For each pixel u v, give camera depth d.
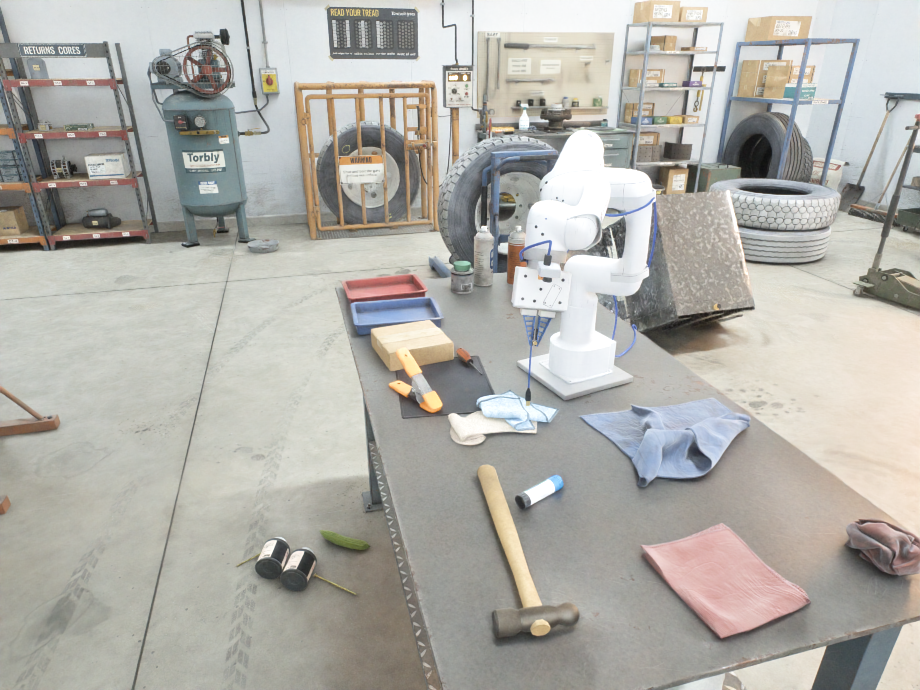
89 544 2.179
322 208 6.657
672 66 7.013
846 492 1.076
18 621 1.877
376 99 6.349
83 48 5.128
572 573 0.907
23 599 1.955
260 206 6.485
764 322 4.021
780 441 1.222
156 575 2.044
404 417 1.309
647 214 1.234
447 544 0.964
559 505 1.048
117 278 4.925
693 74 7.116
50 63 5.527
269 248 5.566
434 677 1.369
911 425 2.869
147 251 5.643
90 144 5.860
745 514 1.024
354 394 3.165
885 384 3.236
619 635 0.808
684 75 7.093
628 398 1.382
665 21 6.399
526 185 4.510
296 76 6.074
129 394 3.177
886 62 6.692
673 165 7.524
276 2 5.779
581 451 1.194
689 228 3.488
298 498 2.405
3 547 2.167
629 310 3.837
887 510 2.324
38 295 4.566
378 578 2.028
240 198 5.773
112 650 1.782
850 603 0.854
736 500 1.057
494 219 4.152
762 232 5.110
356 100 5.576
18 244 5.889
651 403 1.362
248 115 6.106
